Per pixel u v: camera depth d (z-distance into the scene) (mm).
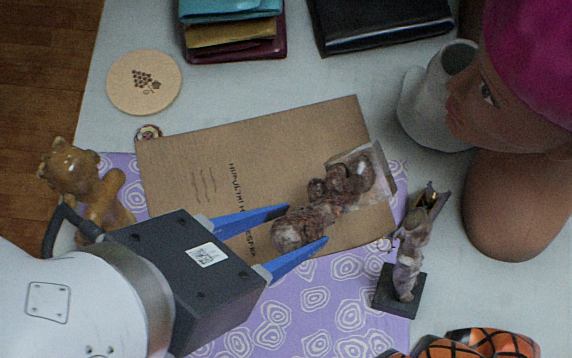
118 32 925
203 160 870
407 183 862
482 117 624
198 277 418
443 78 786
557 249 837
